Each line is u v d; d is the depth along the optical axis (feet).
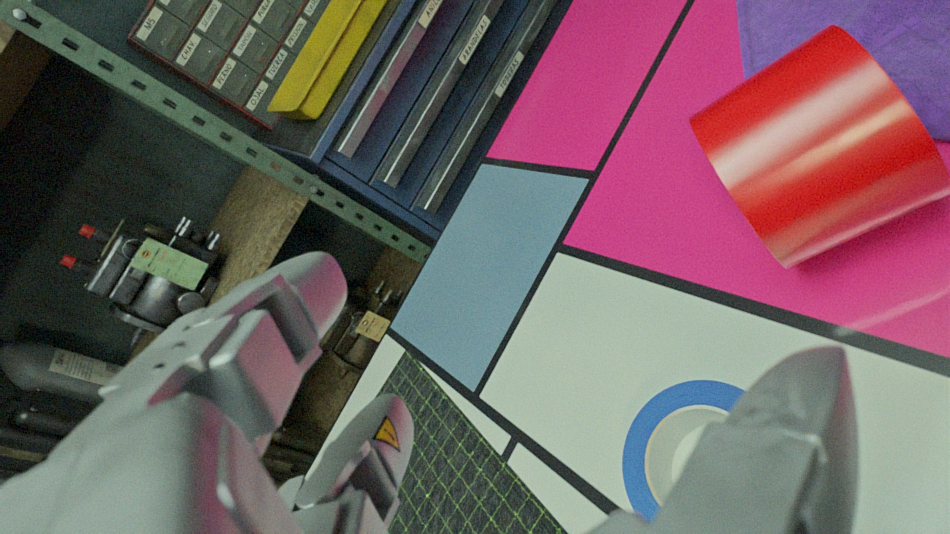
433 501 1.891
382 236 3.147
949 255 1.172
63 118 3.447
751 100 1.168
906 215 1.263
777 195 1.120
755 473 0.231
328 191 2.913
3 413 2.871
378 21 2.994
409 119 3.123
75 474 0.233
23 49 2.445
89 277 2.874
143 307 2.961
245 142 2.637
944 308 1.138
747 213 1.153
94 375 3.327
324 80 2.918
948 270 1.162
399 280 4.399
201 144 3.889
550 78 2.587
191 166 3.889
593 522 1.465
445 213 3.405
